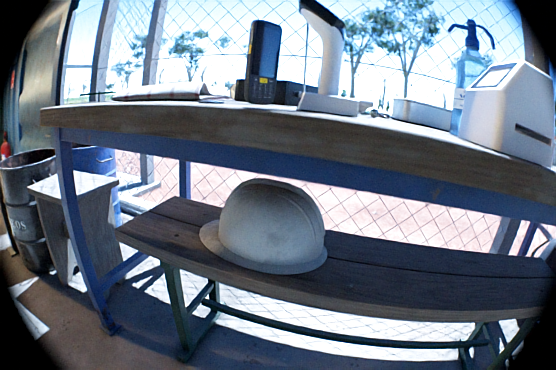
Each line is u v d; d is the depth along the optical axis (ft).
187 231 2.029
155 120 1.075
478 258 1.862
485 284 1.481
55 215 2.477
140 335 2.291
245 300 3.242
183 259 1.686
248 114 0.958
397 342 1.954
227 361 2.237
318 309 3.188
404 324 2.857
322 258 1.822
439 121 2.133
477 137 1.011
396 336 2.659
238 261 1.699
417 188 0.974
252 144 0.985
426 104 2.090
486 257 1.867
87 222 2.359
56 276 2.657
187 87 1.426
